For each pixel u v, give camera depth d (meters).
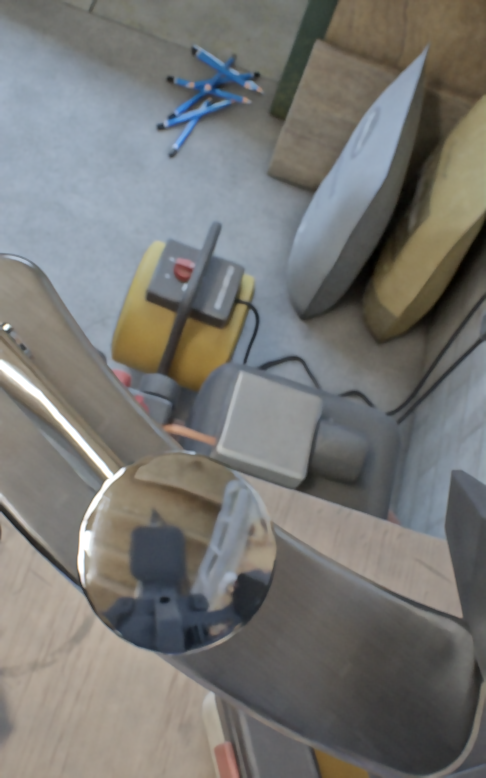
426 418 1.452
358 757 0.112
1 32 1.681
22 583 0.391
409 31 1.405
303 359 1.519
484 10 1.351
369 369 1.549
